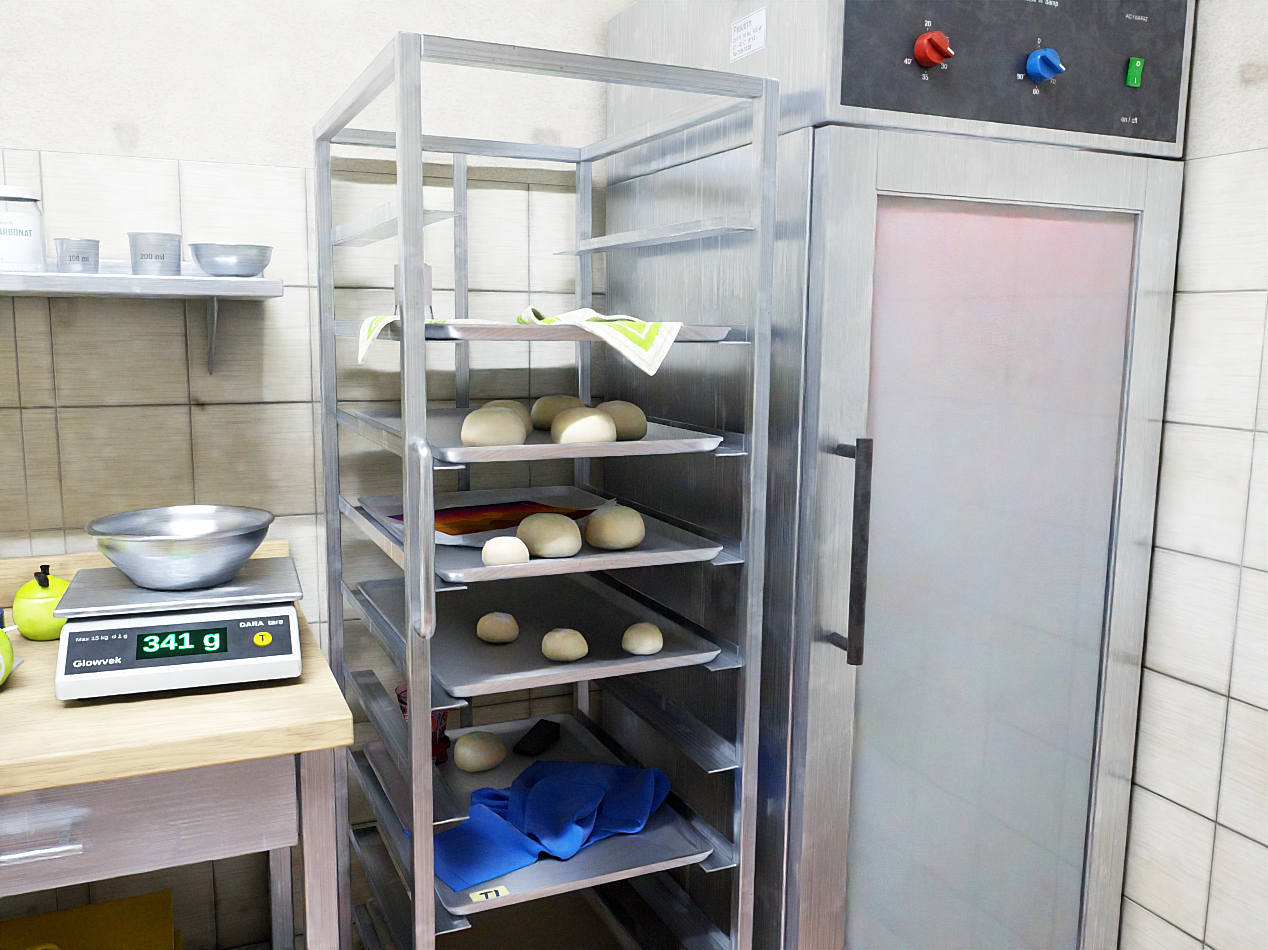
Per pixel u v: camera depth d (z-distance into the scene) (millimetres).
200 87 1722
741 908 1529
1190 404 1617
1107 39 1497
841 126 1340
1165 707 1684
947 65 1395
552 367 2030
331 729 1245
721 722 1673
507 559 1359
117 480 1752
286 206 1799
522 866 1506
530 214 1971
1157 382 1627
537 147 1892
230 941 1934
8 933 1511
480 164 1922
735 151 1547
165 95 1704
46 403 1695
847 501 1424
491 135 1923
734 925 1544
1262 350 1507
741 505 1581
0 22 1601
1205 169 1574
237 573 1514
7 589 1688
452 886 1445
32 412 1689
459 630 1626
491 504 1869
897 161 1381
